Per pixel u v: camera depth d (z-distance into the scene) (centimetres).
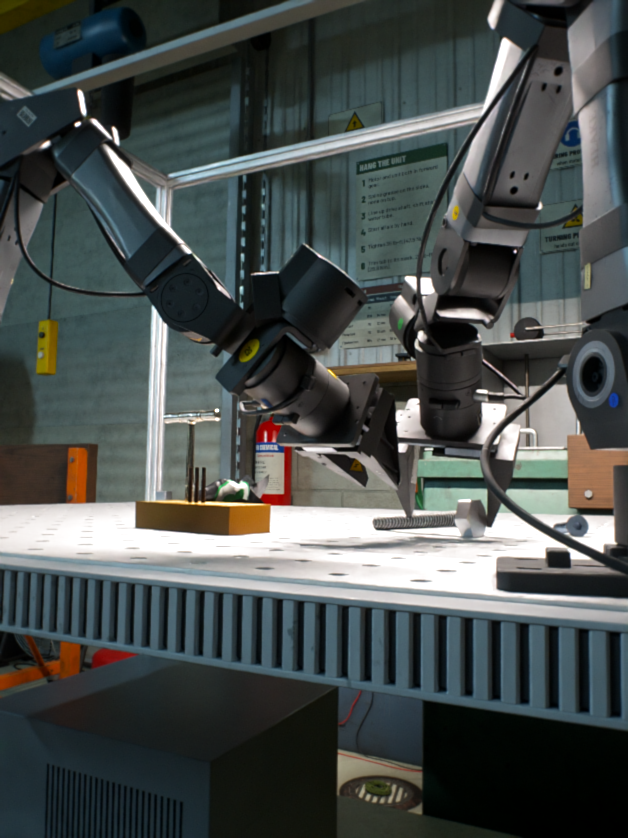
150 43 300.9
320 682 34.5
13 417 357.6
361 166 279.6
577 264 237.2
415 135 144.0
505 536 71.9
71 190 356.0
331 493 273.9
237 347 62.0
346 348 276.8
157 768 86.3
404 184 269.9
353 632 34.0
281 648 36.1
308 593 35.4
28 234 67.9
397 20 277.8
